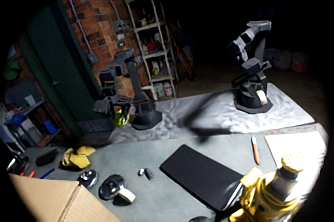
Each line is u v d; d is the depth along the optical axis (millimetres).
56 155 792
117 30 1647
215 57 4575
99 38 1465
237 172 460
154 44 2671
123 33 1868
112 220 306
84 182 551
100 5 1422
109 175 590
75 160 628
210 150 576
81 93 2088
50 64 1879
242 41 501
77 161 628
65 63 1844
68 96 2155
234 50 501
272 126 655
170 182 503
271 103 783
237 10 6020
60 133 2459
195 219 365
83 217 232
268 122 684
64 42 1680
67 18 1363
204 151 579
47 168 711
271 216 231
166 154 615
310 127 522
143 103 883
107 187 514
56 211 198
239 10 6005
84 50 1558
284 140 511
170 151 623
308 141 471
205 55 5051
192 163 536
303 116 646
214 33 6742
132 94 1959
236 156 522
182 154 583
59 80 2011
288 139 509
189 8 6291
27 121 2135
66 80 1995
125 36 1919
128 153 675
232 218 354
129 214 437
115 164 635
